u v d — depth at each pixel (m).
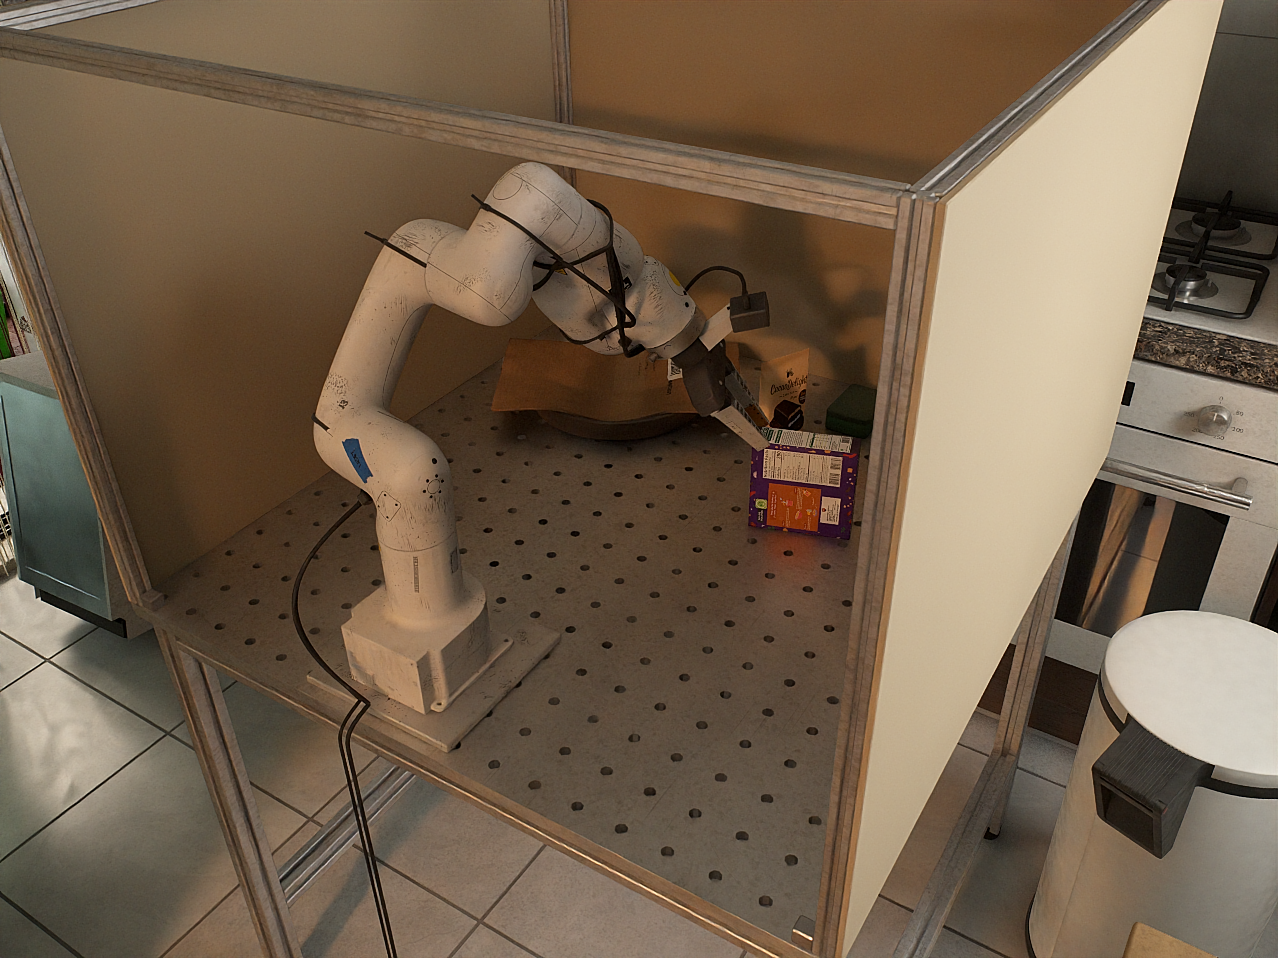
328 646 1.282
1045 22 1.363
